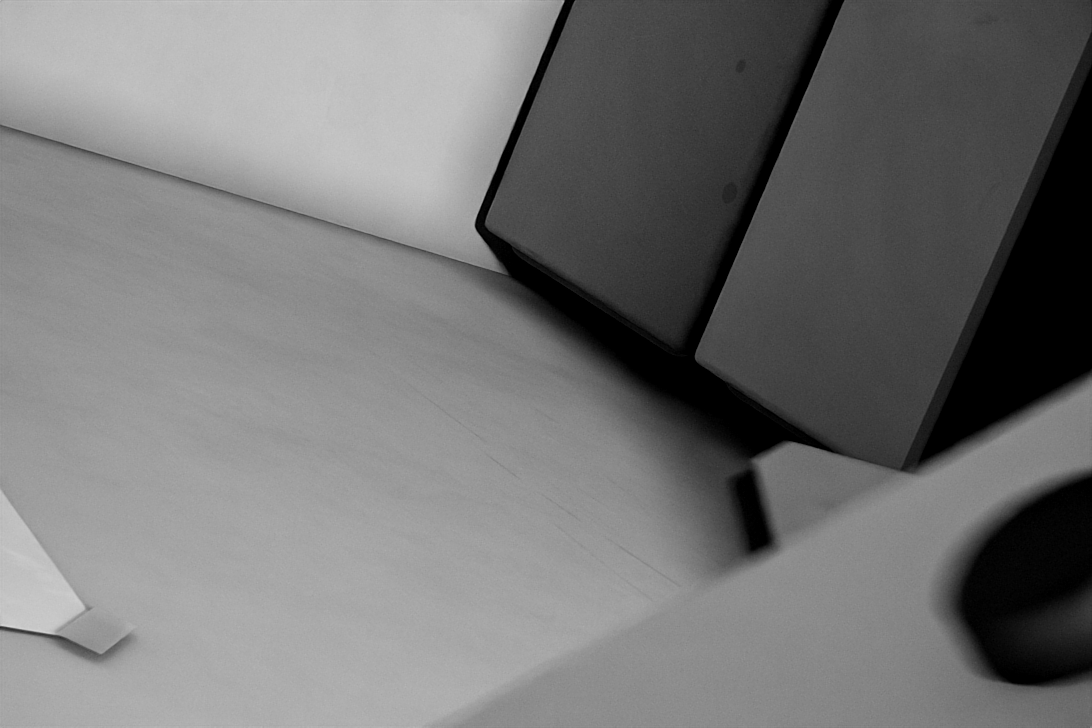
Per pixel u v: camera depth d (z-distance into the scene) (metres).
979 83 1.260
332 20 1.554
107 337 1.011
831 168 1.348
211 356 1.058
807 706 0.051
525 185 1.611
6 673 0.598
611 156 1.534
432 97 1.619
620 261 1.499
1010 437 0.057
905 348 1.262
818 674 0.052
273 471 0.906
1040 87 1.221
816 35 1.394
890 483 0.116
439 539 0.908
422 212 1.651
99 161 1.469
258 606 0.738
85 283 1.100
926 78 1.297
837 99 1.357
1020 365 1.142
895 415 1.257
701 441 1.357
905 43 1.318
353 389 1.112
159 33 1.490
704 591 0.059
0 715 0.570
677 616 0.059
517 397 1.261
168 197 1.440
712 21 1.476
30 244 1.136
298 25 1.542
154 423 0.904
